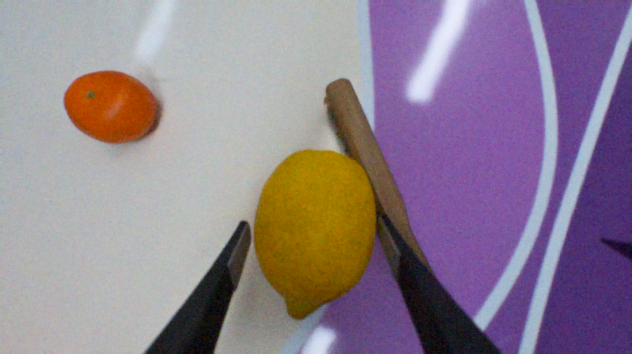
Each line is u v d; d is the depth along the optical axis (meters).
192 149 0.195
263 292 0.182
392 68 0.207
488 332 0.181
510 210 0.193
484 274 0.186
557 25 0.215
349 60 0.208
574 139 0.201
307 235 0.114
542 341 0.180
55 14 0.209
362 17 0.213
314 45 0.209
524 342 0.180
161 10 0.211
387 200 0.168
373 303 0.182
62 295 0.180
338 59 0.207
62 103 0.199
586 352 0.180
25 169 0.191
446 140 0.199
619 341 0.181
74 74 0.202
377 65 0.207
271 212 0.123
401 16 0.214
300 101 0.202
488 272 0.186
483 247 0.189
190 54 0.206
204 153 0.195
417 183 0.194
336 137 0.198
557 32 0.214
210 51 0.207
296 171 0.128
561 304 0.184
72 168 0.192
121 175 0.192
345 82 0.172
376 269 0.185
